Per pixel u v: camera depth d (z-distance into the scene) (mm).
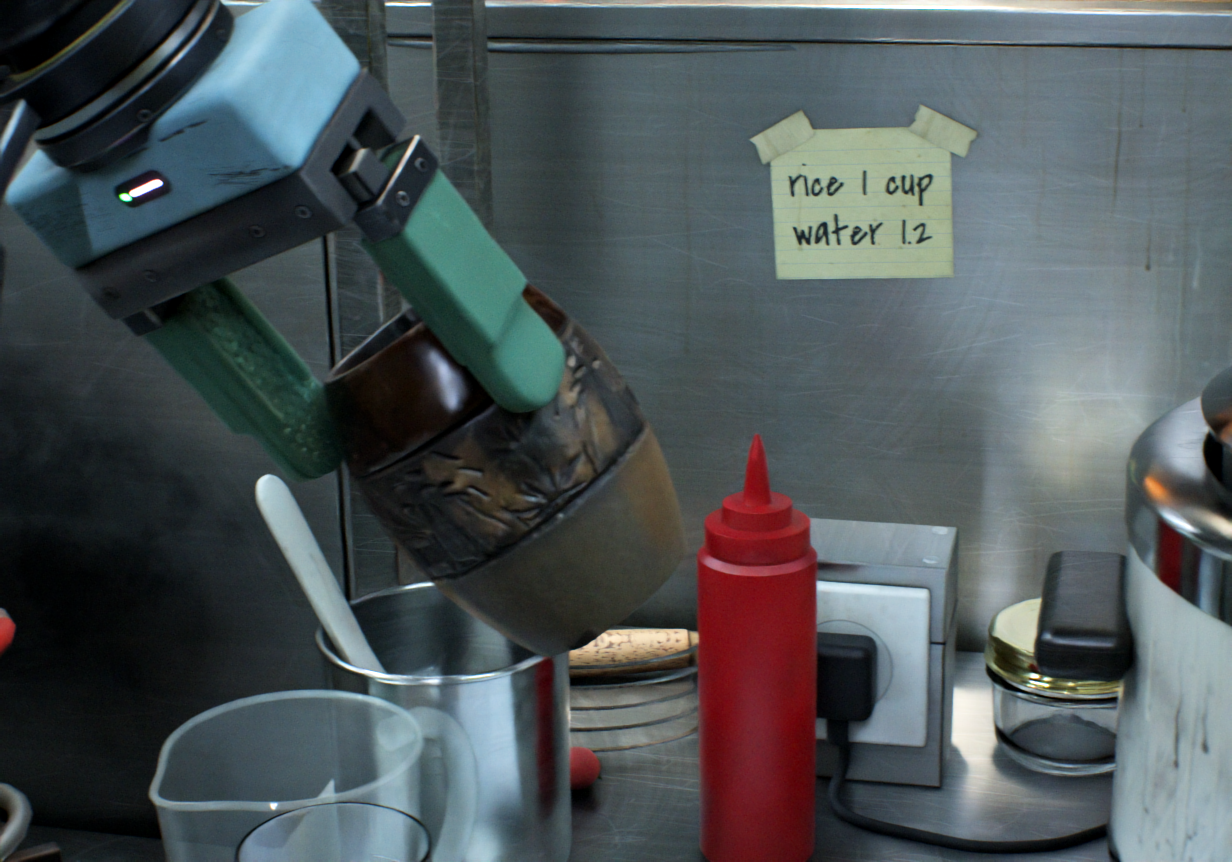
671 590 1304
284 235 580
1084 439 1216
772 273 1229
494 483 634
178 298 640
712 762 1004
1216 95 1143
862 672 1048
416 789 964
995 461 1232
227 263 594
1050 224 1184
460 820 969
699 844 1044
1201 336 1183
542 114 1231
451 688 947
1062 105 1163
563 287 1260
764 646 975
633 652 1219
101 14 559
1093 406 1209
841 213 1209
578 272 1255
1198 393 1193
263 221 578
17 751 1452
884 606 1060
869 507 1258
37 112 558
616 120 1222
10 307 1349
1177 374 1193
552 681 979
